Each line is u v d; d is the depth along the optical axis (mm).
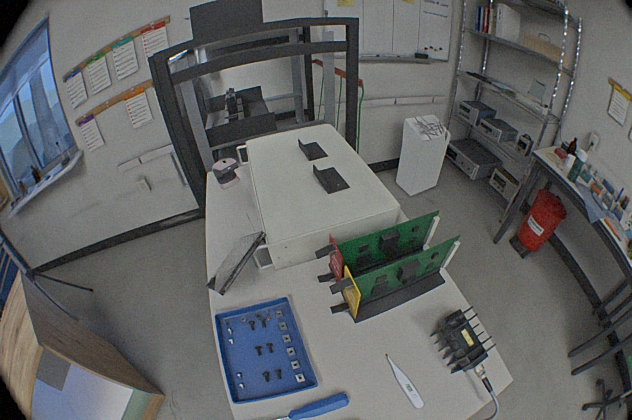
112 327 1033
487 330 1060
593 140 814
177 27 830
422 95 1679
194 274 1389
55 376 533
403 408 298
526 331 992
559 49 670
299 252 489
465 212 1713
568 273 1196
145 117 1076
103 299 1167
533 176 1043
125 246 1531
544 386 694
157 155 1263
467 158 1795
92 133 932
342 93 1485
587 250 1031
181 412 764
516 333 1002
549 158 936
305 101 1444
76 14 359
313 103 1357
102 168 1121
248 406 305
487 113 1606
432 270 476
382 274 389
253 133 868
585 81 709
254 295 465
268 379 343
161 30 787
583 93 773
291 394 327
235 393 317
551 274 1228
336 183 563
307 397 323
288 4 972
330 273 482
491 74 1559
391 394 320
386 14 1144
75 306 1058
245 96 1143
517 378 803
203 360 1006
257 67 1188
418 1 1100
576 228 1137
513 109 1494
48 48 353
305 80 1269
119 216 1404
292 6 988
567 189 825
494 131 1468
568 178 799
